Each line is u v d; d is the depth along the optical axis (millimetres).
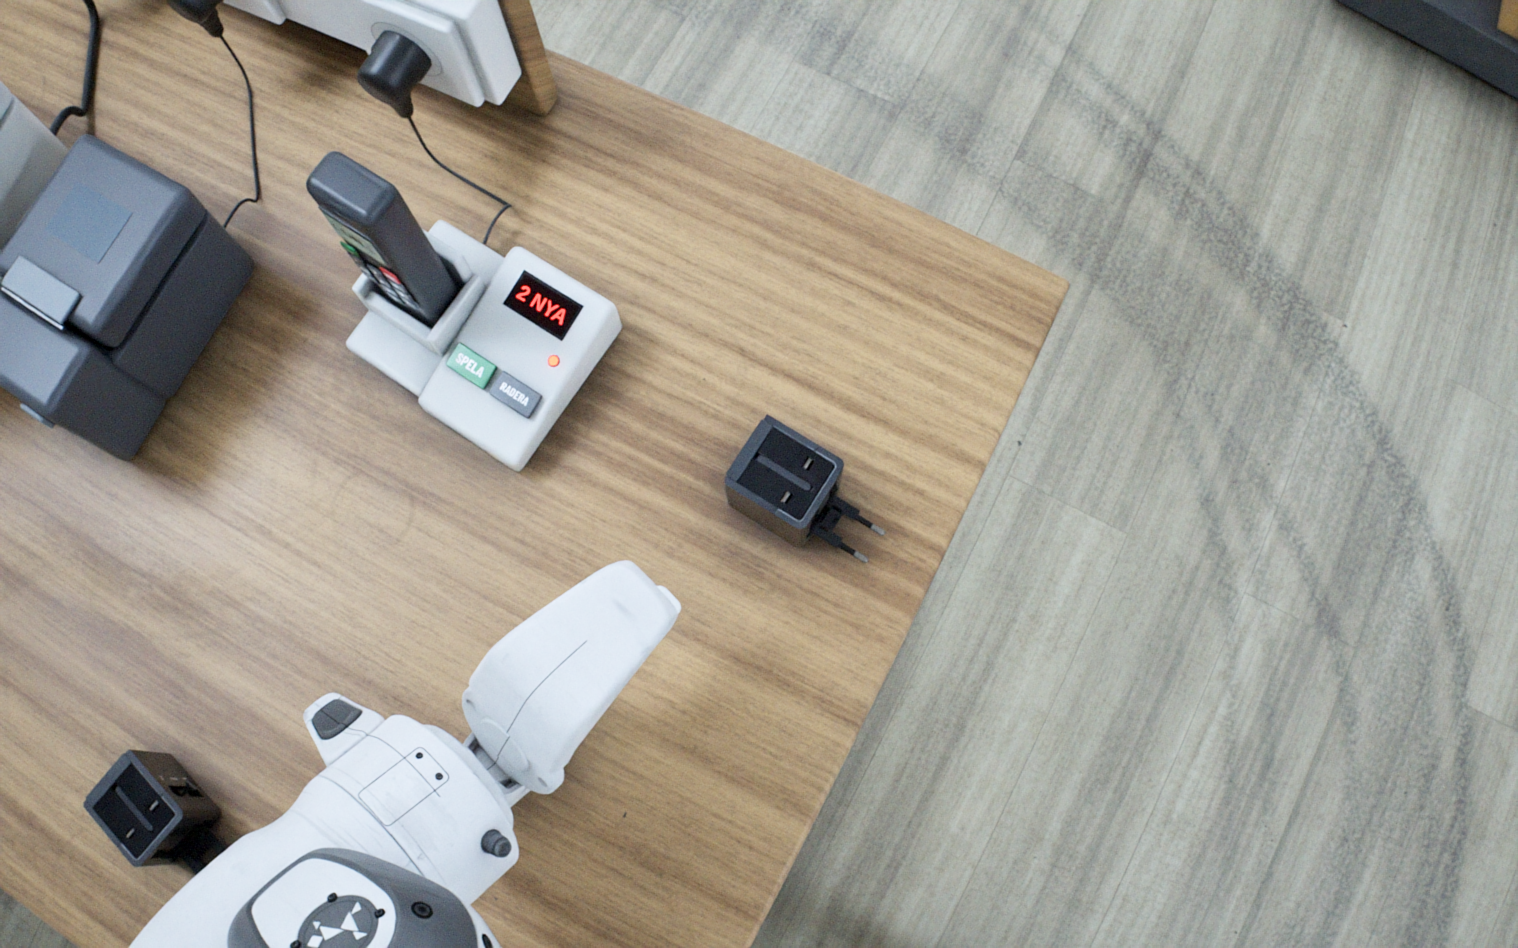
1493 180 1818
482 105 793
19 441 735
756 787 686
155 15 817
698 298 759
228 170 783
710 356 749
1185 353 1737
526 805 683
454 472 731
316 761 687
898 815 1578
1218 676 1622
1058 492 1686
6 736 687
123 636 704
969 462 733
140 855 624
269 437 736
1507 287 1770
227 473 730
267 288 761
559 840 678
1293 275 1770
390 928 408
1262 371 1731
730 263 764
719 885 672
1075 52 1862
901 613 711
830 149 1815
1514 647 1629
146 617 707
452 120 791
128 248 644
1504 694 1612
